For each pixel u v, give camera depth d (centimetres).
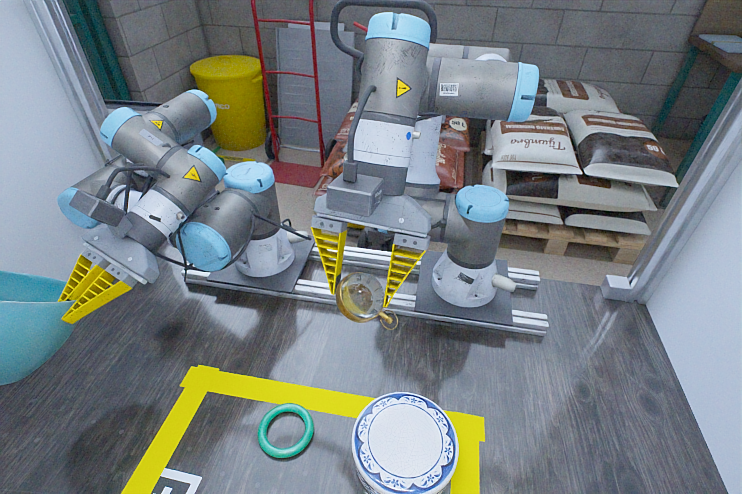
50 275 79.8
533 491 57.3
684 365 69.9
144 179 78.3
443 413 61.0
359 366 72.4
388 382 70.0
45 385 69.1
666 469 59.7
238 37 304.2
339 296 46.7
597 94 252.0
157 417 65.0
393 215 43.5
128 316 80.6
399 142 41.2
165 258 70.2
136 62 245.9
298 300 84.2
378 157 41.2
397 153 41.5
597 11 251.8
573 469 59.5
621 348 75.8
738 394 57.8
